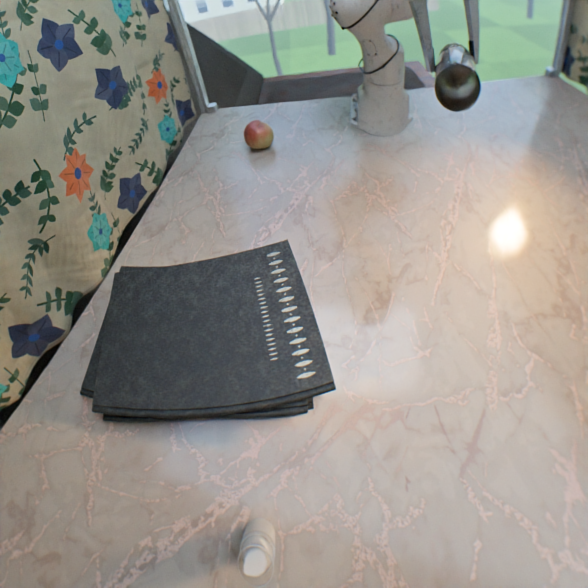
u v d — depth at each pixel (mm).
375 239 369
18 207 391
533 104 335
